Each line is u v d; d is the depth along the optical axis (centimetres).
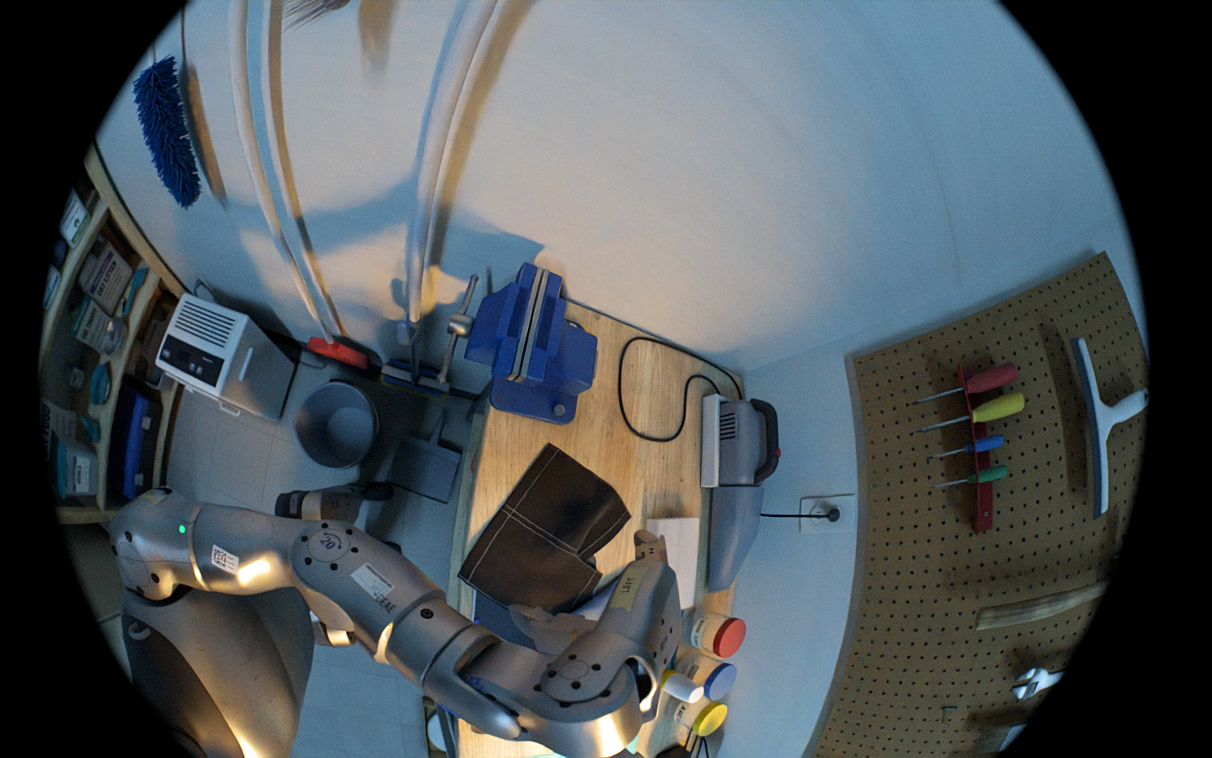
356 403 95.6
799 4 8.6
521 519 39.4
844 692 23.5
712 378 67.4
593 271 47.0
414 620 12.1
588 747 7.6
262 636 10.6
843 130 18.3
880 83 11.7
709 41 14.8
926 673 13.6
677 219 35.4
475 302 58.0
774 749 25.8
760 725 32.4
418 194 26.7
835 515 41.9
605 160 28.8
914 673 15.4
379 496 95.0
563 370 40.5
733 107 20.4
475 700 9.3
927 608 20.4
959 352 28.0
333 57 12.7
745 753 29.5
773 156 24.2
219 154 15.8
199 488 51.9
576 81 20.3
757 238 35.5
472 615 31.7
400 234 40.3
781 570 49.1
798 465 54.7
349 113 20.0
